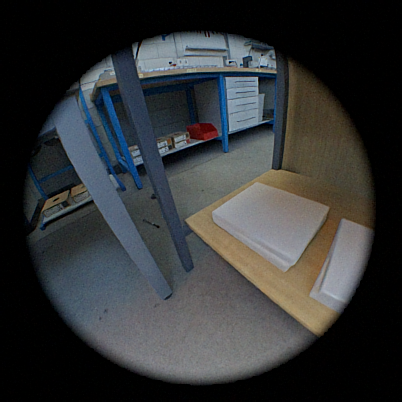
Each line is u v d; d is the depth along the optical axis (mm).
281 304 313
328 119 567
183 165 1785
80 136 243
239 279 622
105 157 1693
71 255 870
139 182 1413
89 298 632
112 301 614
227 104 1647
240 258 423
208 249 770
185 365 410
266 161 1529
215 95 1707
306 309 290
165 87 1737
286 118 667
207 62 1950
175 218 513
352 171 579
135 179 1379
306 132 672
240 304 543
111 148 1749
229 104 1658
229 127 1796
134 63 272
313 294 296
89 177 279
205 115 2004
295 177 724
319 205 457
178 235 554
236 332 471
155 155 388
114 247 879
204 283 632
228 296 574
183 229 579
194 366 405
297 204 478
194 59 1834
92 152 266
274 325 465
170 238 872
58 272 769
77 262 818
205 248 778
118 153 1744
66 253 889
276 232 401
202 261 720
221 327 491
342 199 543
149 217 1065
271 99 2335
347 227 368
